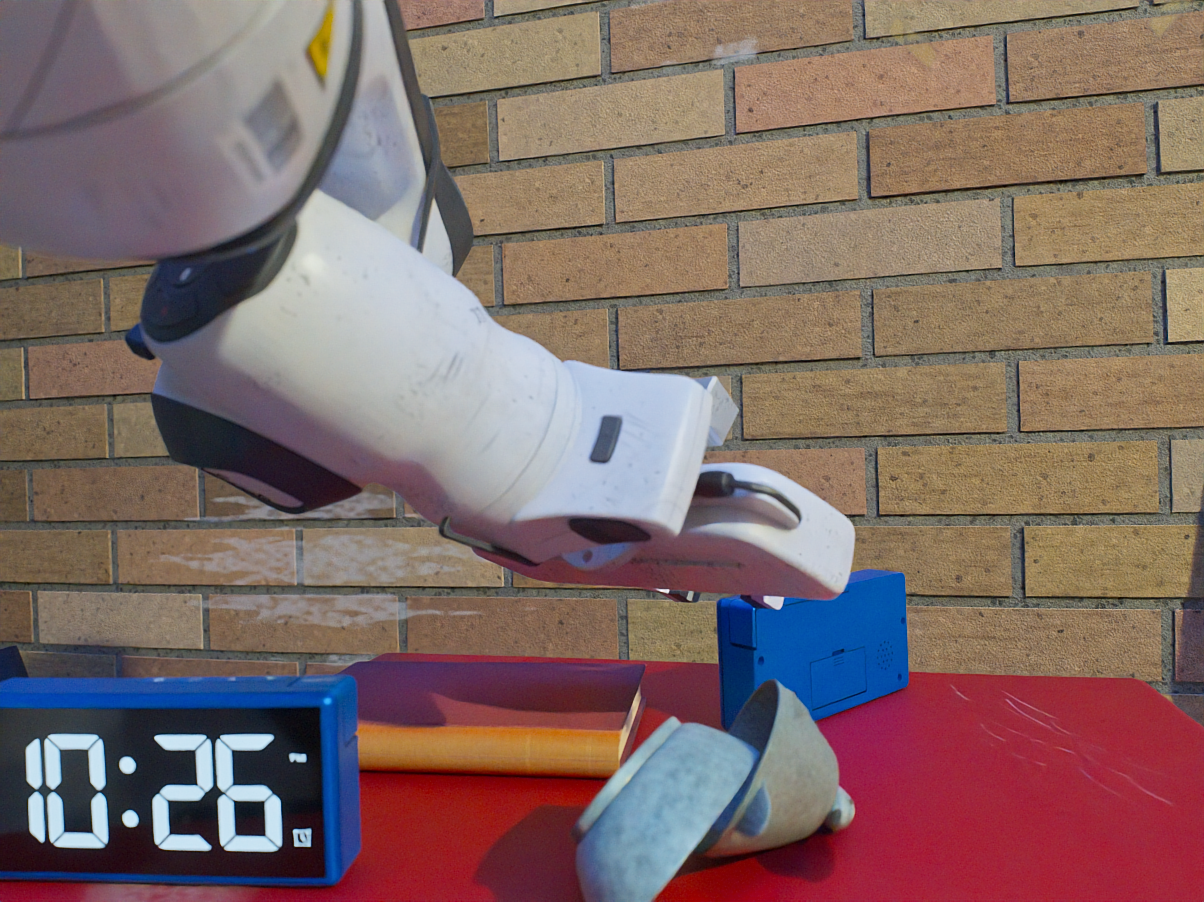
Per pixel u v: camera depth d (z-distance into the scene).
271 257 0.281
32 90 0.140
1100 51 0.737
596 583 0.487
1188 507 0.726
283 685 0.357
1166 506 0.732
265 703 0.344
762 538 0.356
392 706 0.499
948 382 0.771
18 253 1.020
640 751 0.312
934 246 0.773
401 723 0.469
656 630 0.838
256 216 0.210
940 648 0.775
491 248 0.876
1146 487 0.733
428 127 0.374
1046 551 0.753
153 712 0.347
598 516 0.333
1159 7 0.728
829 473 0.796
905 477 0.780
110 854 0.349
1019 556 0.761
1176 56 0.723
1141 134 0.729
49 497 1.013
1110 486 0.740
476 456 0.333
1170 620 0.732
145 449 0.979
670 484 0.328
